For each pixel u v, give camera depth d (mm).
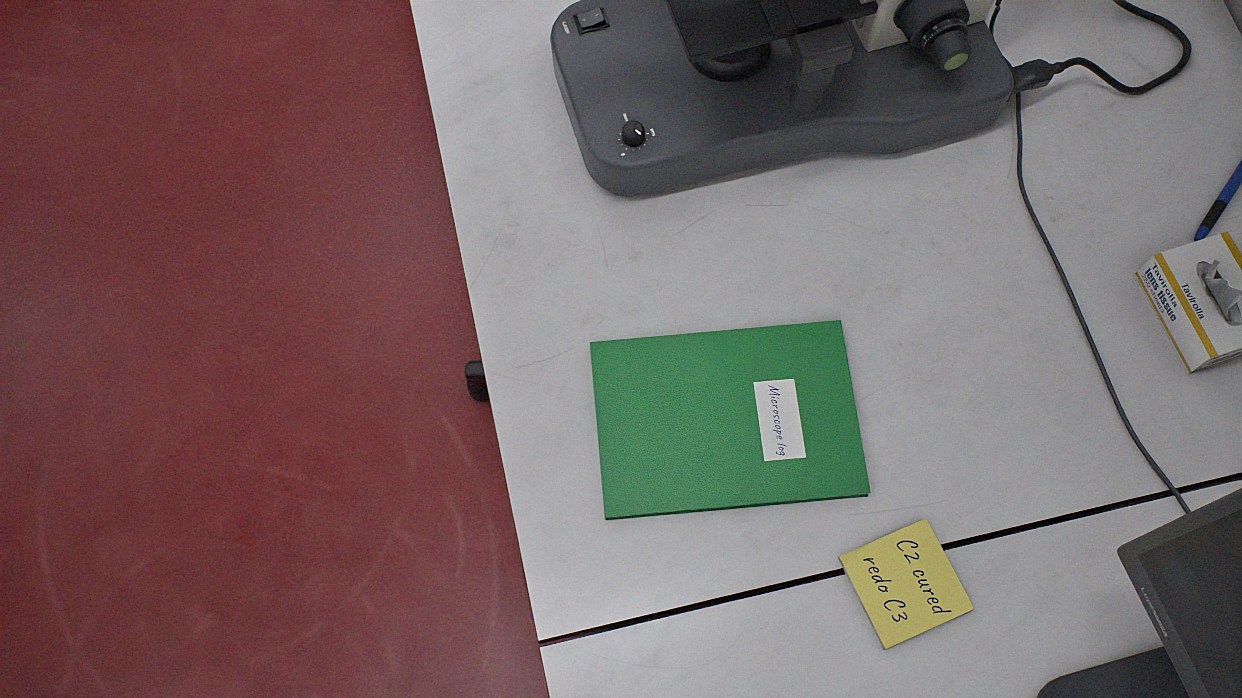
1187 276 903
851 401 898
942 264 953
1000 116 1005
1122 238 959
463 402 1706
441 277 1782
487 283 953
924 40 896
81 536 1640
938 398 910
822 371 907
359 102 1902
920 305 940
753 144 935
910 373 918
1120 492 880
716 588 858
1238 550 594
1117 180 980
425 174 1849
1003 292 943
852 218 970
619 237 967
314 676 1564
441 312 1760
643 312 941
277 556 1625
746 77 948
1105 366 918
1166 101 1008
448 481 1661
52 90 1919
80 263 1800
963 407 907
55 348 1747
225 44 1948
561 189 984
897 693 828
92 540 1637
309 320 1758
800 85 846
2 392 1722
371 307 1765
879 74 949
